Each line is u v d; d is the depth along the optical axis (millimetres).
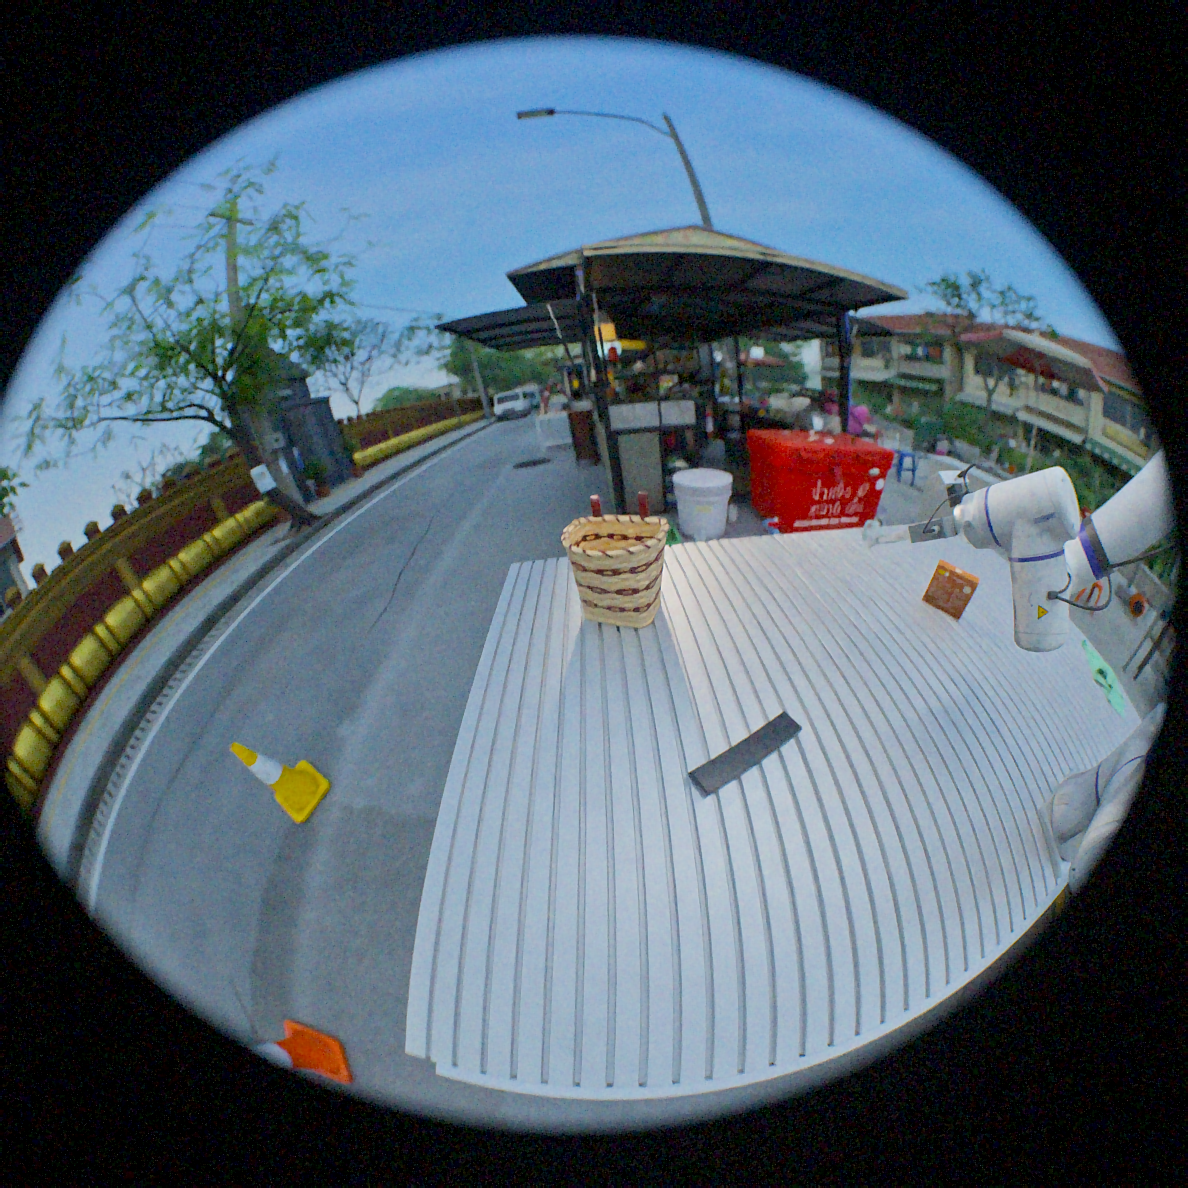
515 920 268
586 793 437
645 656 662
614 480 1837
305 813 914
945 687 393
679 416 1691
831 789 343
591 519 740
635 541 742
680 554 973
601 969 195
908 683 438
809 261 640
